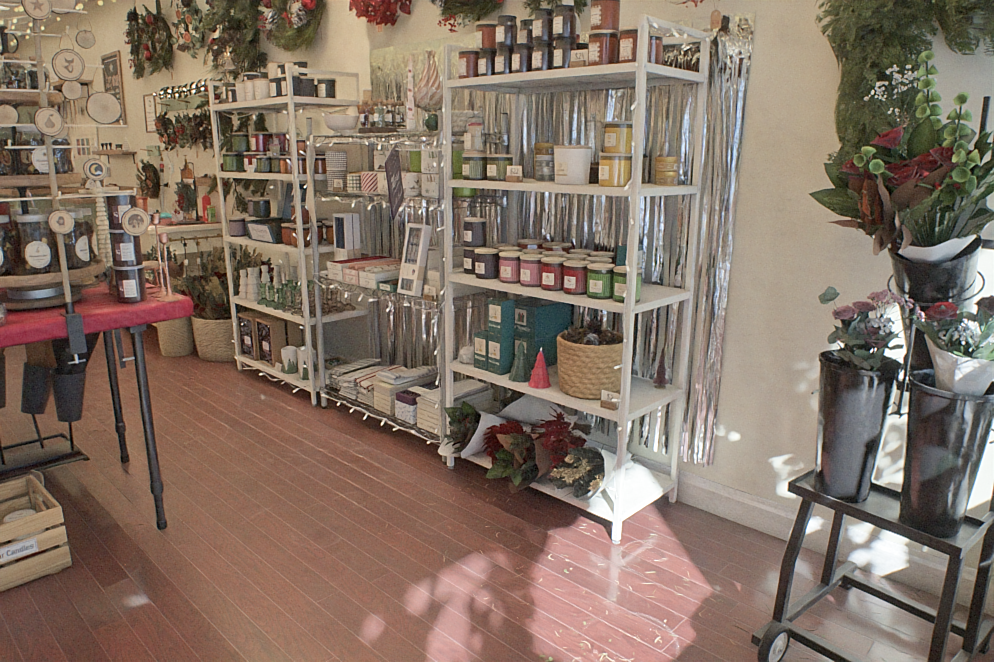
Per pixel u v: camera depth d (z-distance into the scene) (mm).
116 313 1907
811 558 2044
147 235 4085
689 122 2134
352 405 3297
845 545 2012
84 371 2623
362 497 2410
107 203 1927
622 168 1926
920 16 1612
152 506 2318
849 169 1317
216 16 3684
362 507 2341
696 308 2235
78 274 1908
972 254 1273
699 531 2201
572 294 2102
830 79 1837
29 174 1836
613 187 1916
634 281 1932
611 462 2245
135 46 4931
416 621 1764
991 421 1260
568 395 2201
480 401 2804
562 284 2162
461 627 1743
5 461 2587
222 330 3900
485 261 2337
